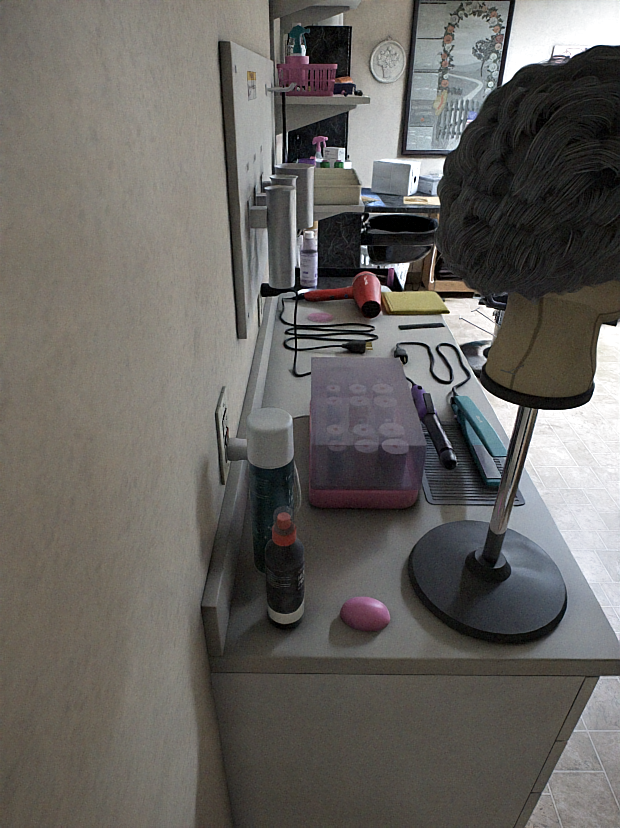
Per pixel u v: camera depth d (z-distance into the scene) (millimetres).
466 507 869
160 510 431
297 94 1477
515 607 681
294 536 611
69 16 259
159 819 434
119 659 339
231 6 776
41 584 239
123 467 344
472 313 4008
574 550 1992
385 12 3602
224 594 650
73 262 268
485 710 697
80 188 275
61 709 259
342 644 657
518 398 546
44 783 242
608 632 672
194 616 565
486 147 436
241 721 715
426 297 1666
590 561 1946
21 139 218
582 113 391
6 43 206
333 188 1598
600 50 418
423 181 2904
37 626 235
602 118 403
